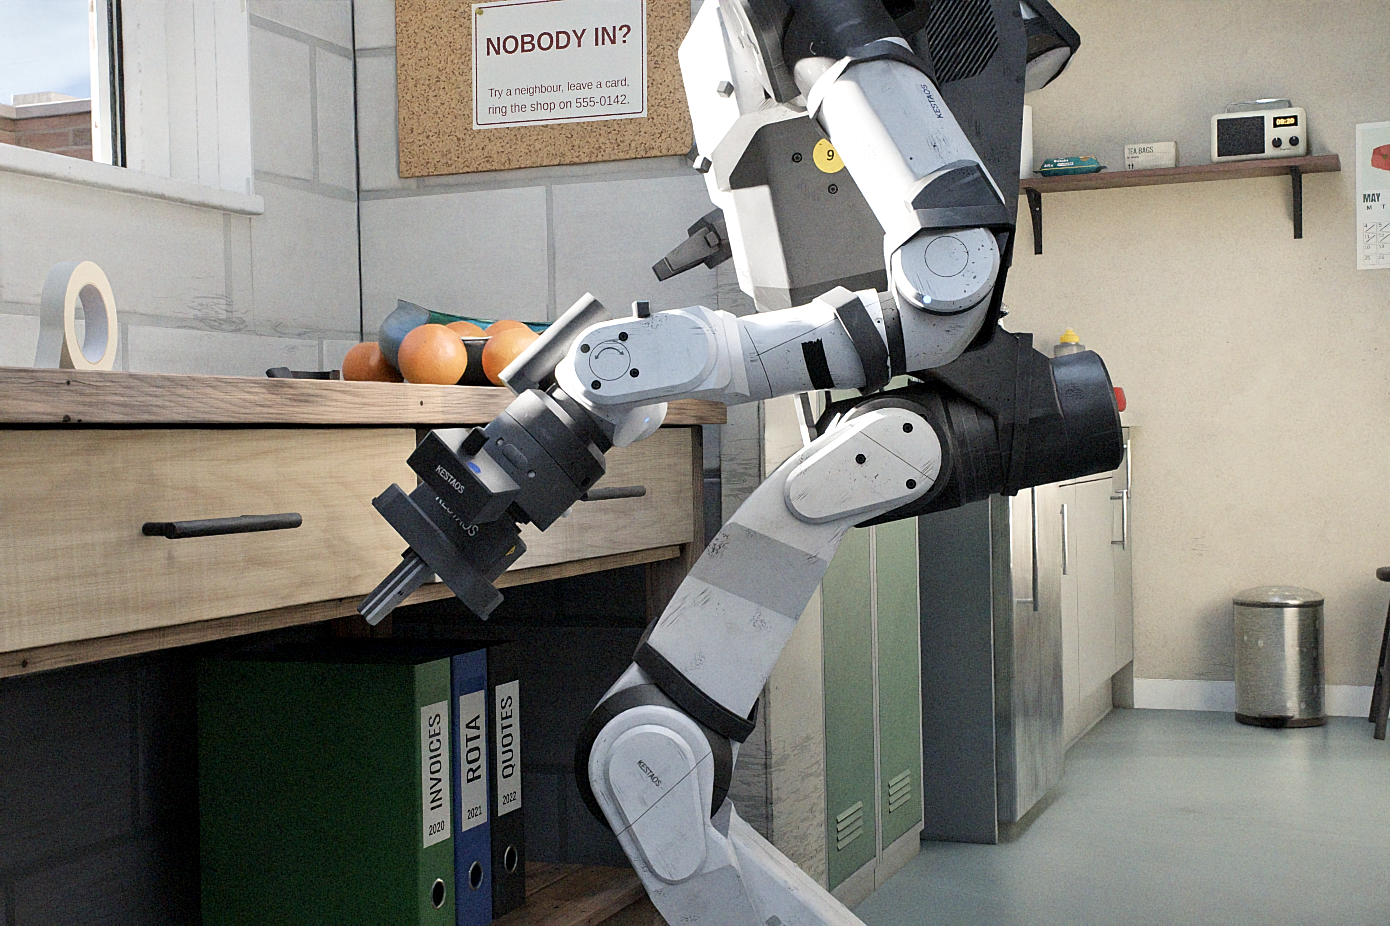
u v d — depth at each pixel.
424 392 1.593
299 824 2.000
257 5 2.341
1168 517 5.460
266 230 2.349
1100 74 5.507
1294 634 5.079
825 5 1.389
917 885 3.383
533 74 2.429
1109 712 5.422
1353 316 5.253
